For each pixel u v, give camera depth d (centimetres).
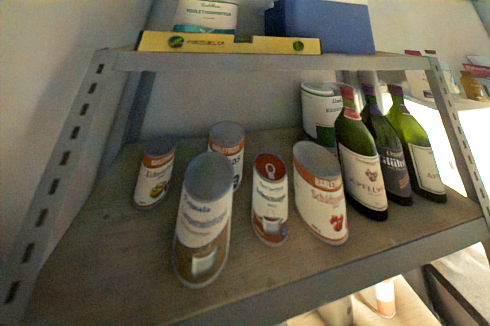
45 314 18.4
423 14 100.1
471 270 46.9
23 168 21.8
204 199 24.1
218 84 57.3
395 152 35.6
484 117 82.8
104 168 43.2
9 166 19.9
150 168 31.5
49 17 21.6
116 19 38.3
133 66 26.0
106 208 29.2
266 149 46.1
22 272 16.9
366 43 44.7
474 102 62.4
